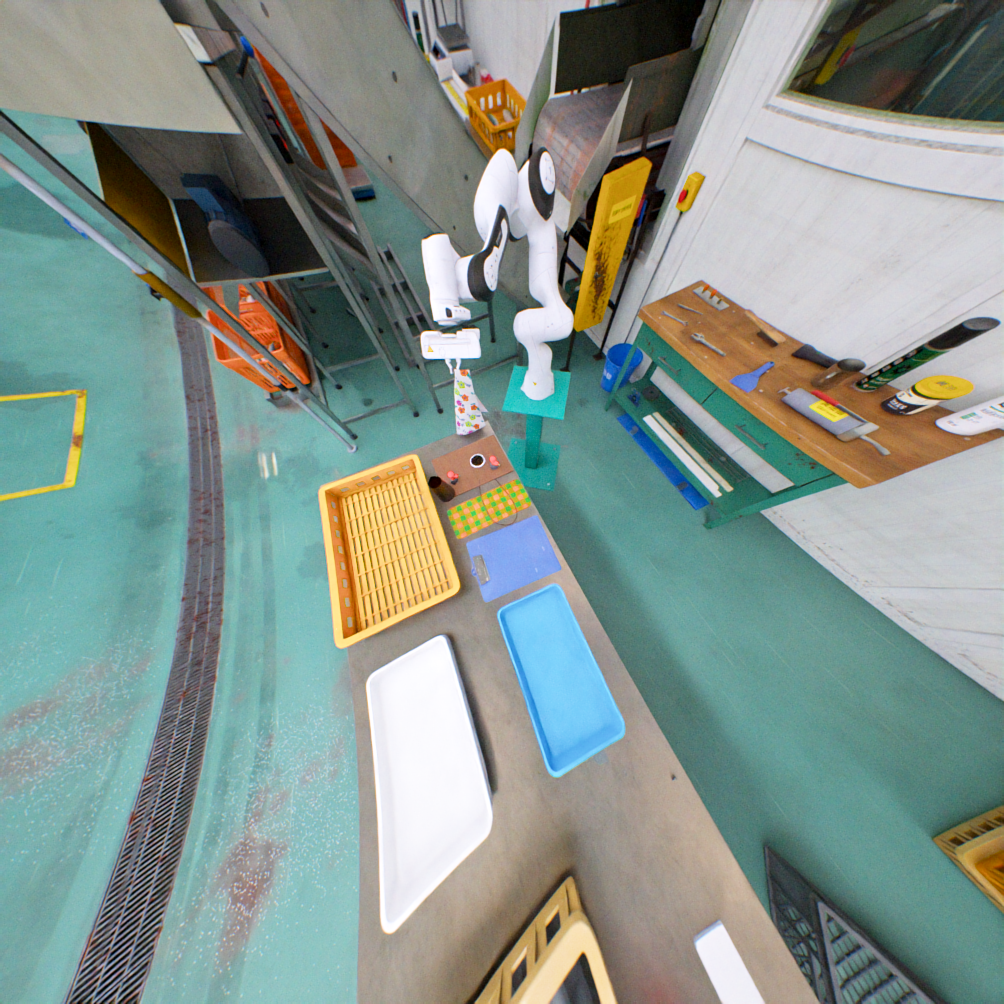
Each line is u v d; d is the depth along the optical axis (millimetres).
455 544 944
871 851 1278
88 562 1859
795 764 1351
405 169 1202
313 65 1018
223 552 1851
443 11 3150
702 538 1772
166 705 1536
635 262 1966
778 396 1229
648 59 1839
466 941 620
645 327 1600
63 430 2272
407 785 673
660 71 1417
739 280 1501
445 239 709
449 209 1333
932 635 1503
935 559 1378
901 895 1249
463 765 680
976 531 1271
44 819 1424
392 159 1174
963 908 1252
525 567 898
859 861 1267
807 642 1532
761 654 1507
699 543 1758
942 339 1062
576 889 620
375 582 898
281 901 1258
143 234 1202
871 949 1090
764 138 1322
